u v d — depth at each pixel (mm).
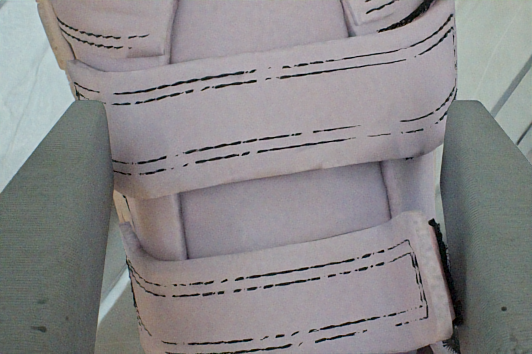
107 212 165
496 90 213
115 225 218
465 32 212
